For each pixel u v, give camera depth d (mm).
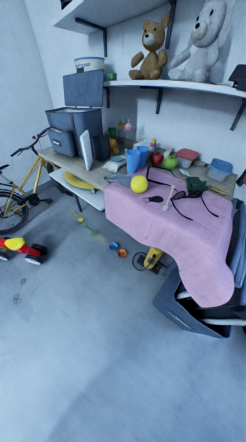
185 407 531
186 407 530
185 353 704
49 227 1387
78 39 677
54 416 513
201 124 612
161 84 430
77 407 540
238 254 441
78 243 1255
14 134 1193
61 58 850
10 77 901
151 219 439
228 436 469
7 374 611
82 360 693
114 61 661
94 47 662
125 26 505
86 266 1104
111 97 841
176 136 738
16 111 1093
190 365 659
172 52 480
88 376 640
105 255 1171
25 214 1356
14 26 745
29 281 1010
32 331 783
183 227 391
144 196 496
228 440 464
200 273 386
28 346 723
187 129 674
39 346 729
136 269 1084
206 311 589
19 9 725
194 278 413
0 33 721
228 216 433
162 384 607
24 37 807
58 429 486
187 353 703
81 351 725
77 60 588
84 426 494
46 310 876
